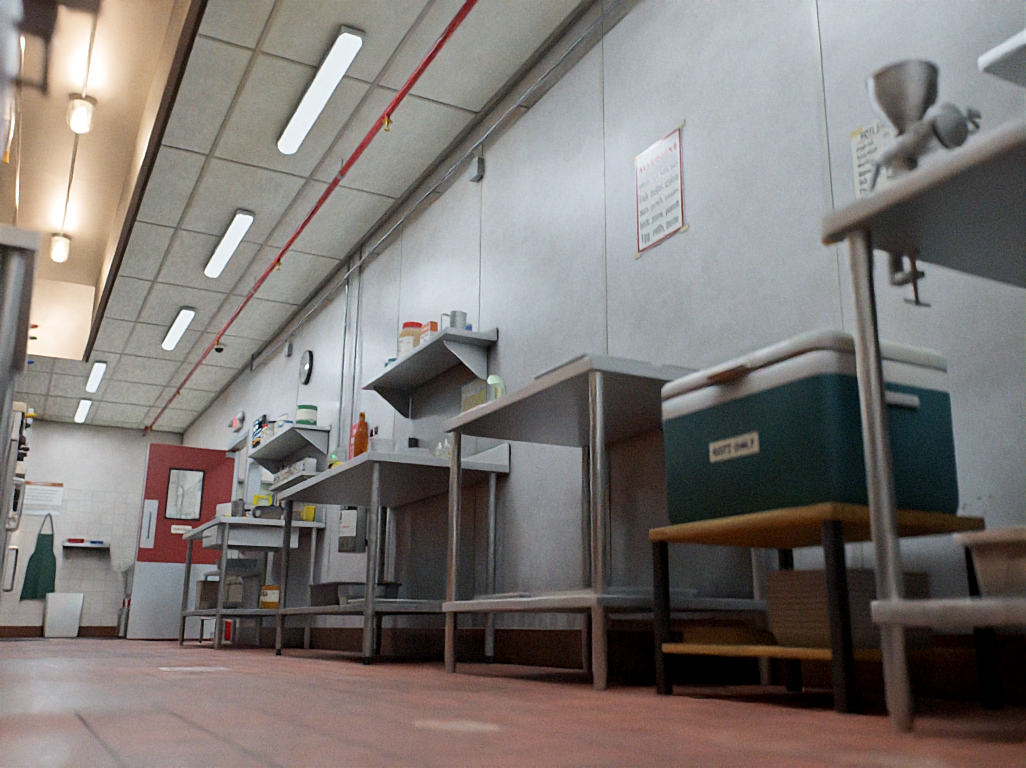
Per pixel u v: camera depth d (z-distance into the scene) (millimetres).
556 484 4042
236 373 10612
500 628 4329
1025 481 2158
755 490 2126
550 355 4235
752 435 2151
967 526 2060
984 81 2392
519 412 3198
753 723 1608
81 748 1208
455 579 3379
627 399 3004
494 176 5040
